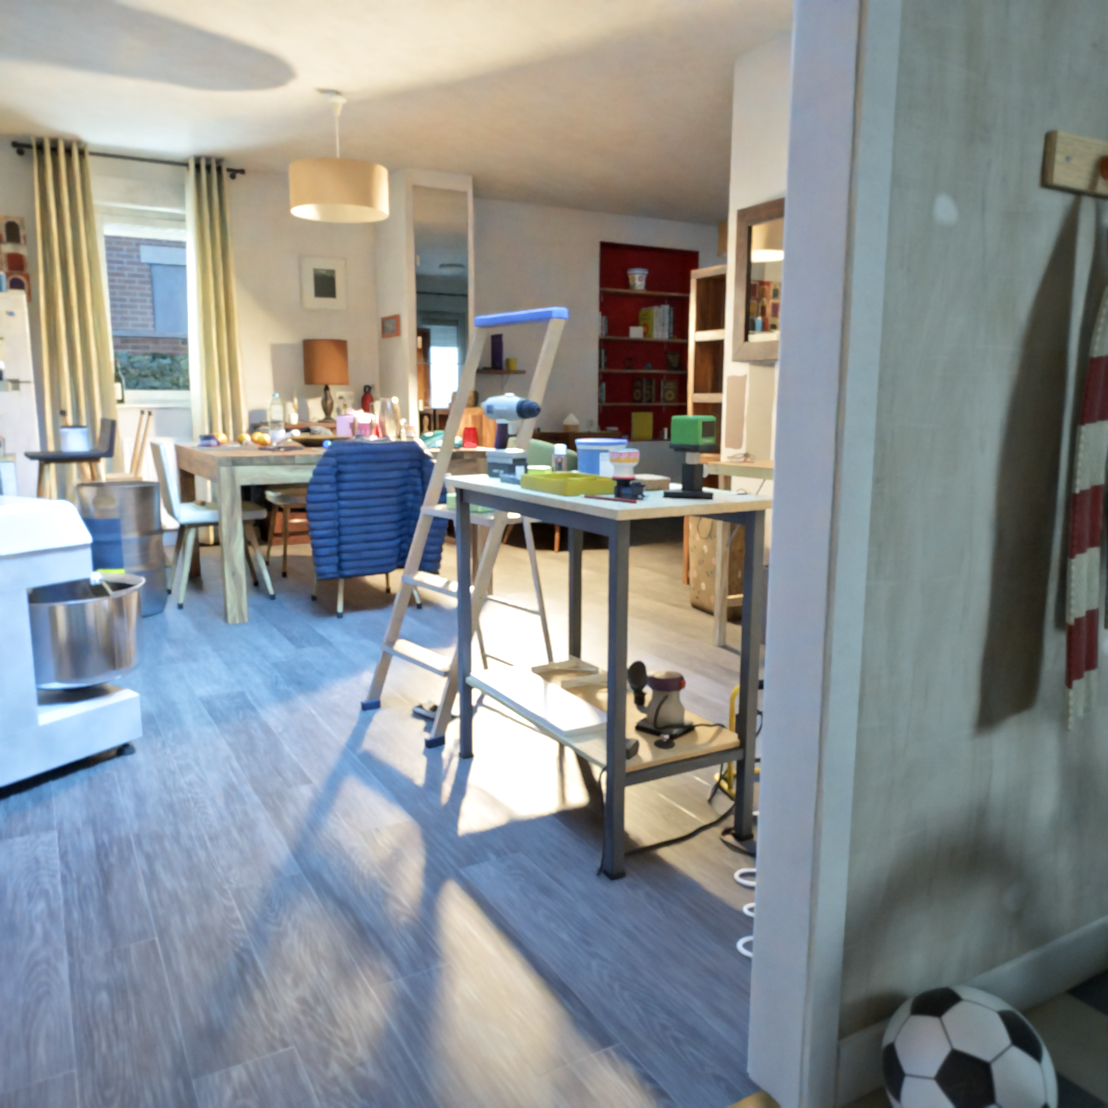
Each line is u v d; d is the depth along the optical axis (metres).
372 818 2.258
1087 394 1.227
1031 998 1.553
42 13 3.778
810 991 1.274
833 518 1.166
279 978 1.634
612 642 1.890
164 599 4.408
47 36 4.018
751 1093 1.366
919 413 1.217
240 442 4.977
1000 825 1.452
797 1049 1.299
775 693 1.278
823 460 1.166
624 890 1.930
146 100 4.877
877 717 1.267
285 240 6.542
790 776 1.266
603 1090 1.371
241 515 4.148
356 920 1.816
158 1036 1.484
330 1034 1.490
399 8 3.720
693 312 4.872
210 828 2.203
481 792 2.409
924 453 1.234
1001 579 1.358
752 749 2.117
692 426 1.947
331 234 6.693
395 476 4.259
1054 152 1.249
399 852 2.089
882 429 1.187
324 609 4.498
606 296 8.173
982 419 1.282
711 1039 1.481
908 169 1.141
